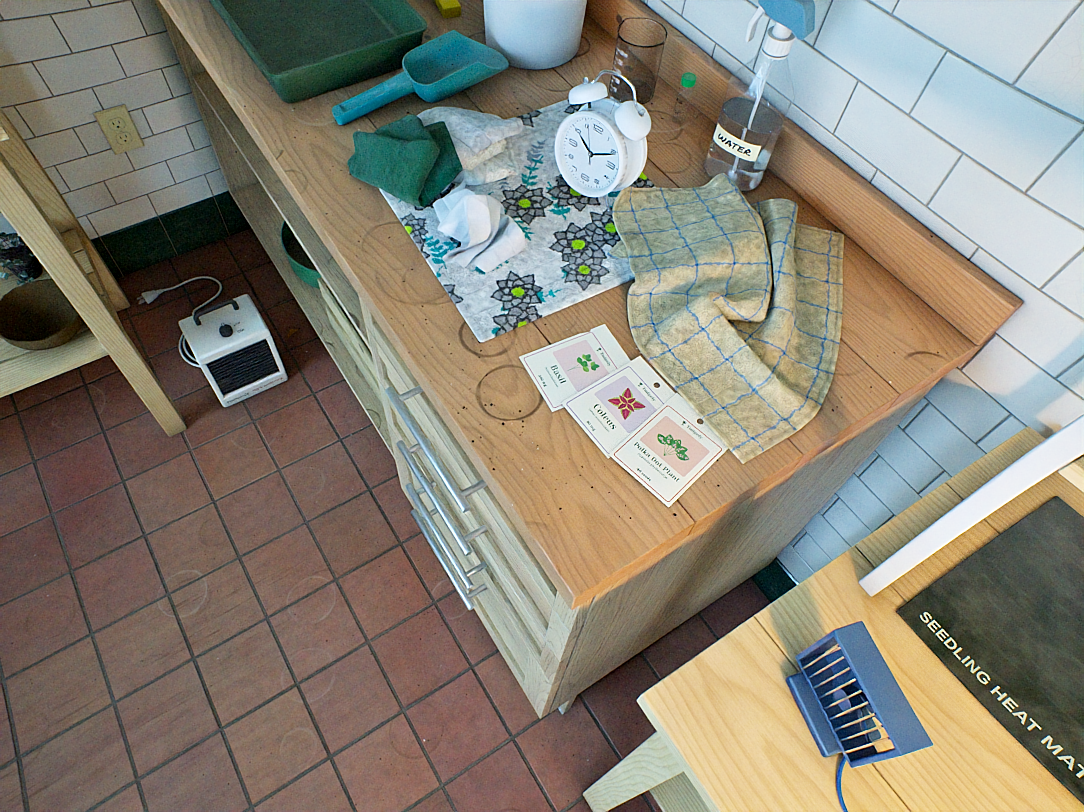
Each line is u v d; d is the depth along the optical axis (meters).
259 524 1.693
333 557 1.656
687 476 0.778
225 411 1.851
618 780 1.077
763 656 0.703
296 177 1.007
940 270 0.880
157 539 1.667
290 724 1.470
